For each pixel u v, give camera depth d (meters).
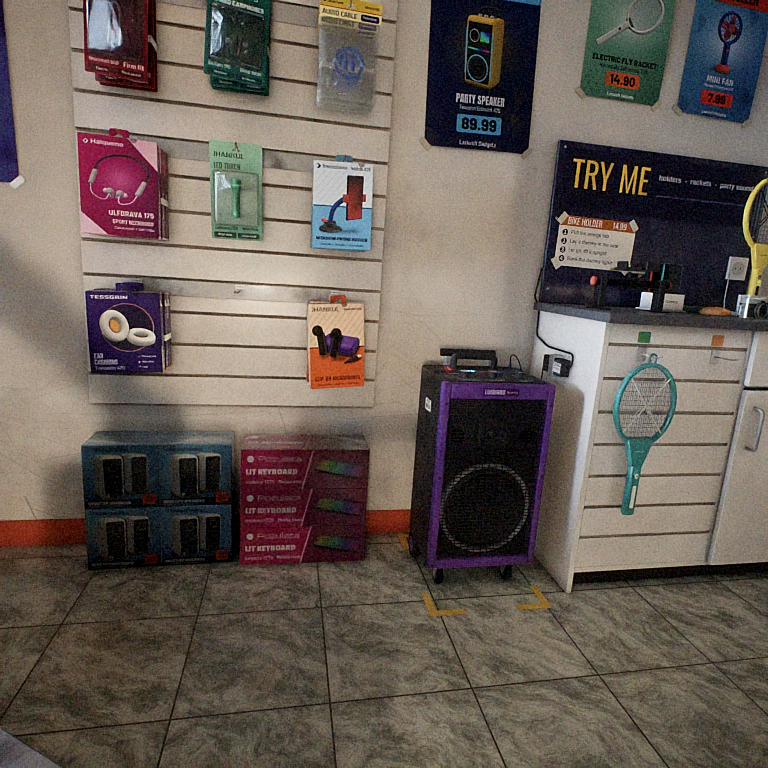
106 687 1.143
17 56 1.397
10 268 1.497
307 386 1.723
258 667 1.230
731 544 1.678
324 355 1.566
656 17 1.710
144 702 1.112
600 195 1.786
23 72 1.407
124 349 1.457
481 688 1.213
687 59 1.762
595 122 1.747
